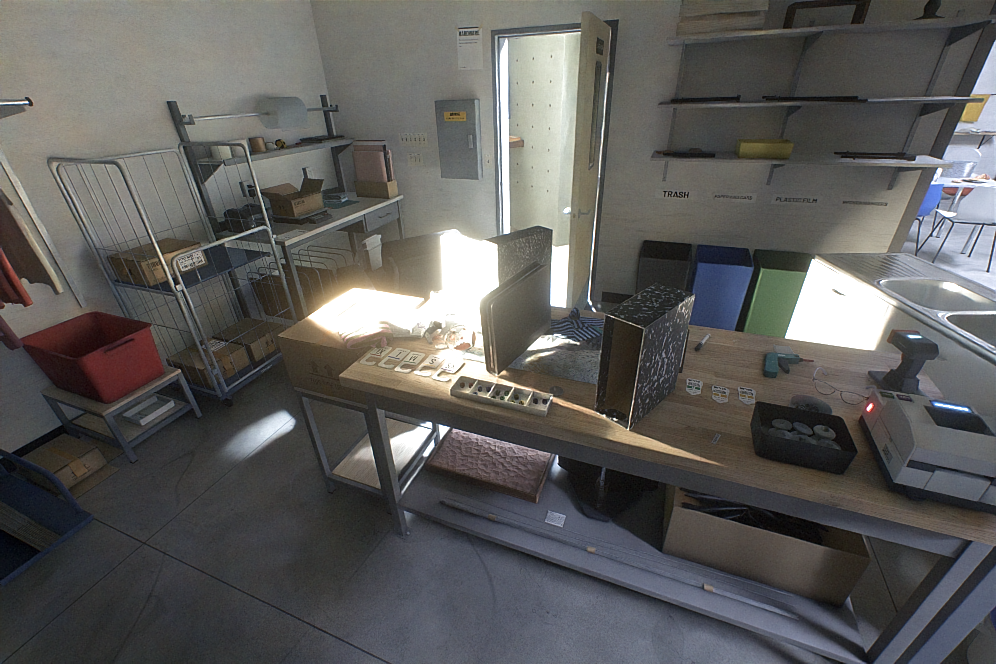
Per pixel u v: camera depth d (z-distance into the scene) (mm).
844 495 1001
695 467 1117
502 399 1326
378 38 3611
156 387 2438
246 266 3506
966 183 4453
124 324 2472
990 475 901
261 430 2589
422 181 4080
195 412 2675
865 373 1404
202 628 1633
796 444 1049
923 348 1233
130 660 1548
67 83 2329
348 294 2062
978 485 919
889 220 2922
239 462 2368
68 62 2320
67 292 2467
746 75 2844
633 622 1604
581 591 1708
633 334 1286
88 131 2443
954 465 919
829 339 2383
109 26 2457
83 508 2133
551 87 4652
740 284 3033
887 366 1434
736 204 3212
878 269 2278
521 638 1569
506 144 3824
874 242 3010
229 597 1731
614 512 1745
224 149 2963
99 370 2188
